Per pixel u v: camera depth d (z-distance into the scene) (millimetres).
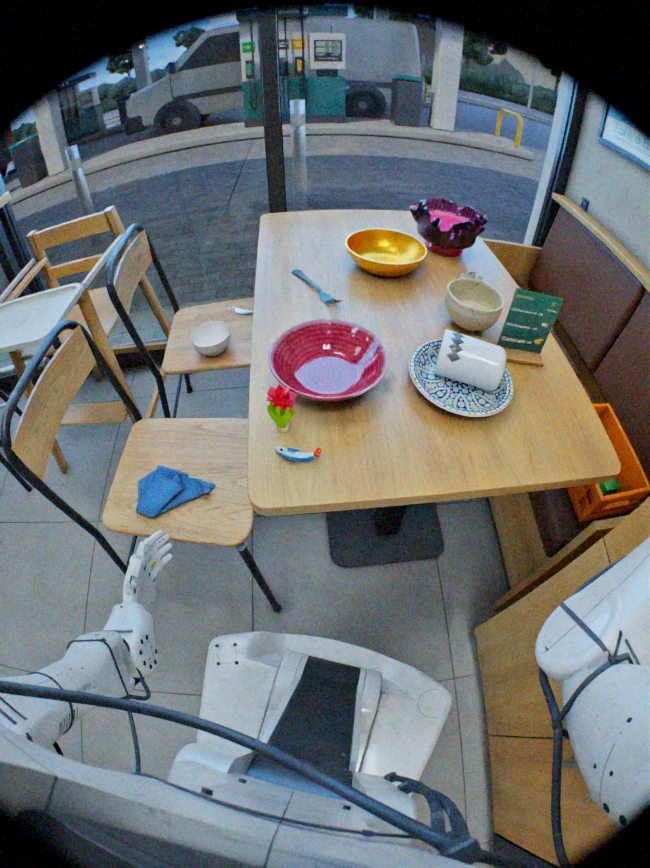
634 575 251
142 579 703
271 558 1332
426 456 645
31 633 1147
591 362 1130
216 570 1308
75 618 1194
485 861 115
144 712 184
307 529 1386
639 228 805
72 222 987
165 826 84
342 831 120
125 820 78
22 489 1464
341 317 830
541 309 669
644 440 912
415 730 726
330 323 730
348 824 152
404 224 1100
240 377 1758
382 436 666
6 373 1435
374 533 1364
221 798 141
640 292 855
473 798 893
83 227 1013
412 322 824
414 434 668
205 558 1329
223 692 772
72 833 52
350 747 461
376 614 1231
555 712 232
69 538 1354
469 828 835
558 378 748
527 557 1055
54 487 1470
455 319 780
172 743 999
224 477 961
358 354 725
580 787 473
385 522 1269
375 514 1348
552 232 1210
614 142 726
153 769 945
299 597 1263
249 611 1237
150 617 654
